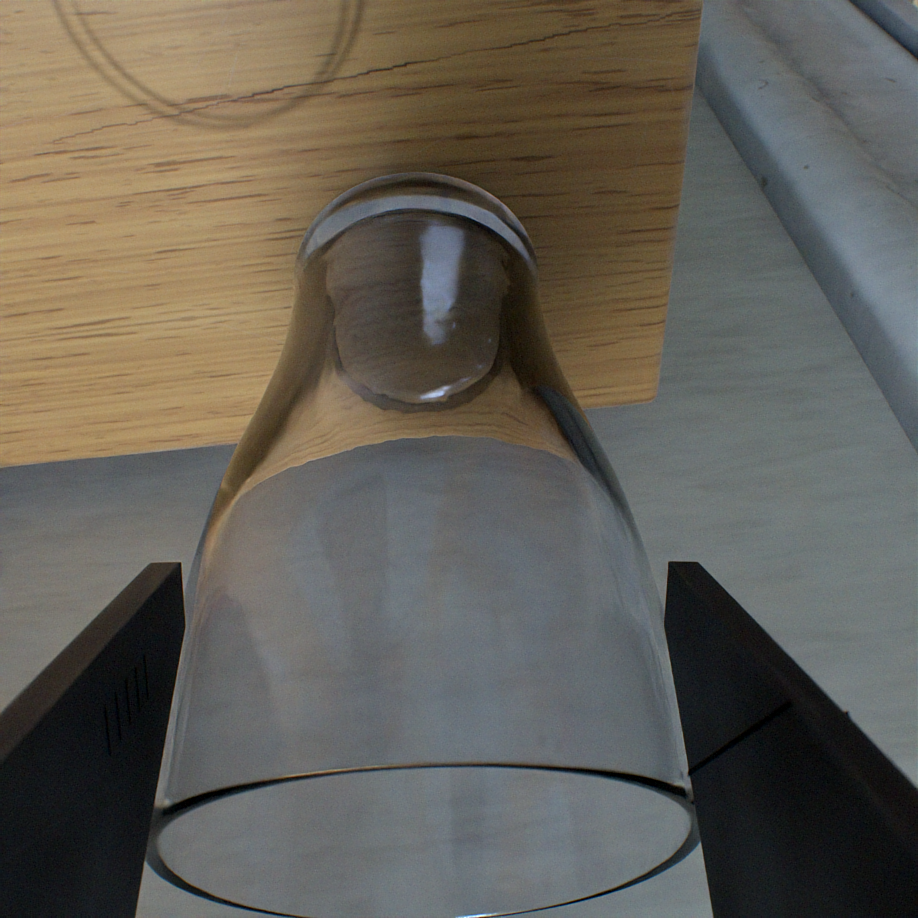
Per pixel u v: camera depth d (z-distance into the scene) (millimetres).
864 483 258
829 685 213
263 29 168
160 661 103
